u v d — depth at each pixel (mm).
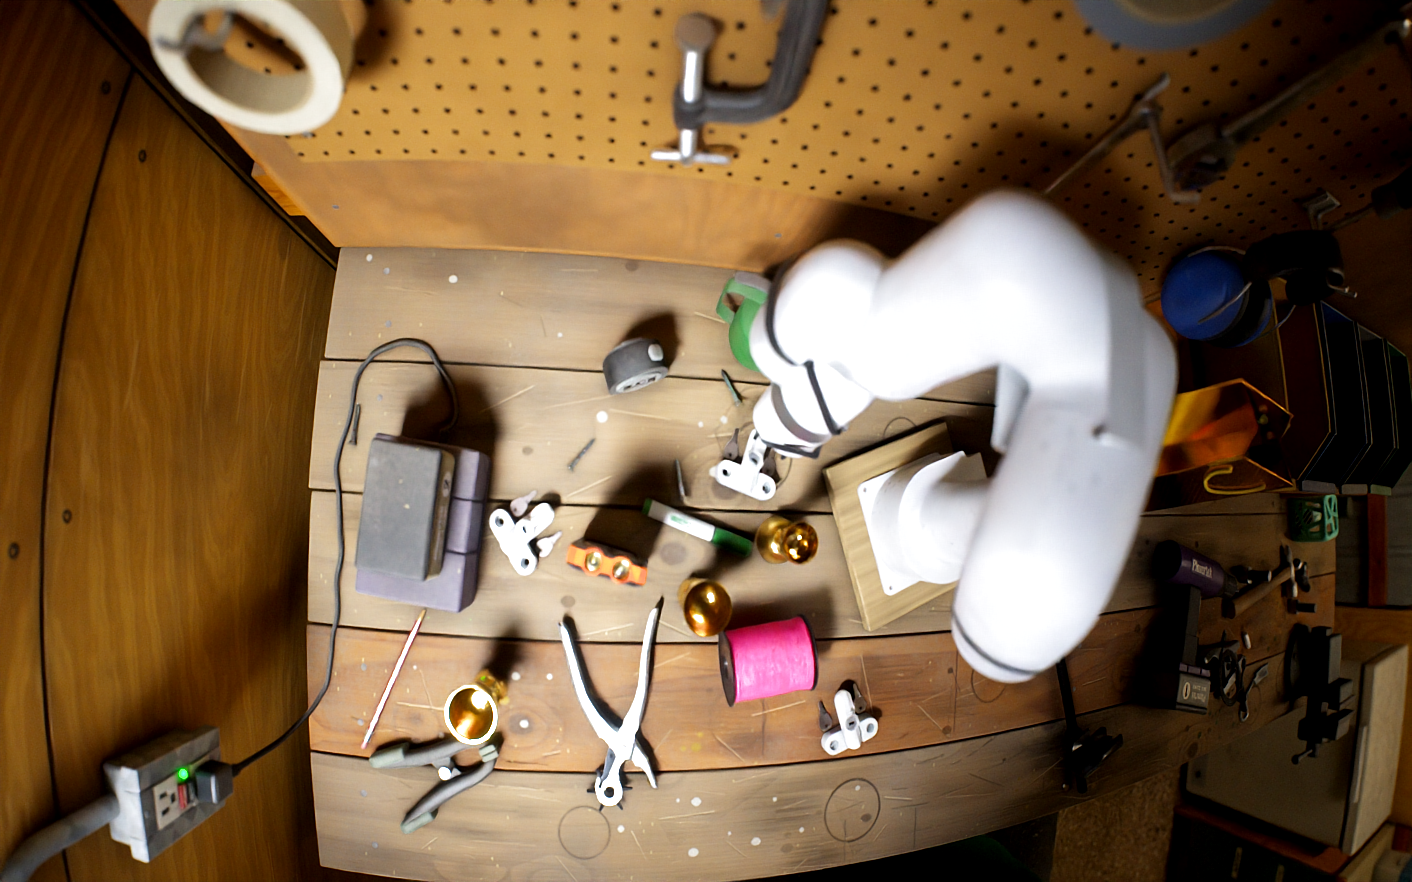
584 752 598
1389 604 1415
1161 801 1833
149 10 220
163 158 325
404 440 526
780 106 322
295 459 604
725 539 635
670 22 290
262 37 252
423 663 572
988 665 360
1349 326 551
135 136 287
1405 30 145
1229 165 298
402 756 534
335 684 547
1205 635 812
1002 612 263
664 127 387
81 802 238
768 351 430
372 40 278
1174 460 491
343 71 235
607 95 351
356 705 550
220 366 444
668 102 360
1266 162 311
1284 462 420
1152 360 238
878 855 655
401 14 263
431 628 578
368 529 460
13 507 207
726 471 660
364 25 265
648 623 603
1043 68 292
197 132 362
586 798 594
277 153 399
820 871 1513
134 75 270
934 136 376
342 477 571
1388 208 261
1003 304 245
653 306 662
